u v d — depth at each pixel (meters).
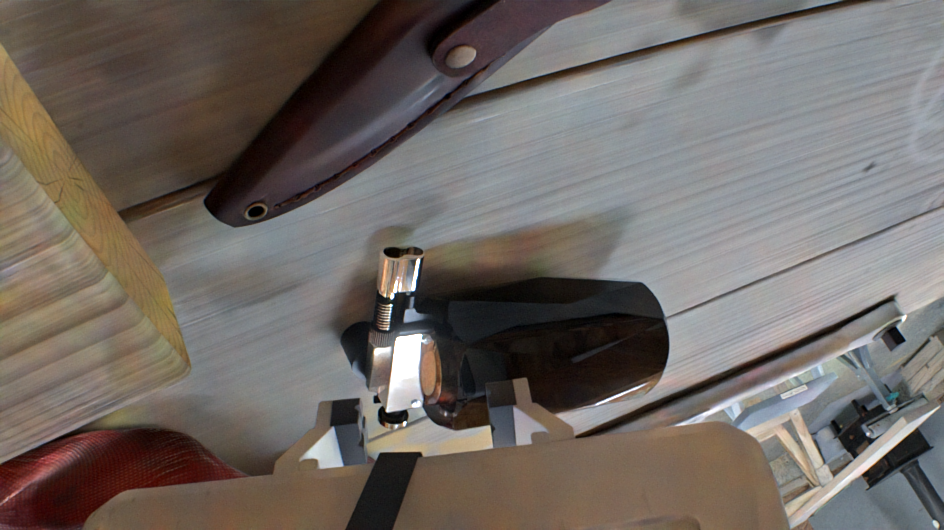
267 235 0.256
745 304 0.532
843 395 6.201
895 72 0.357
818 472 4.419
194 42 0.182
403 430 0.442
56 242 0.161
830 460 7.101
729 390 0.639
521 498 0.227
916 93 0.385
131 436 0.305
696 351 0.567
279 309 0.293
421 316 0.308
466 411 0.318
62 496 0.287
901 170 0.462
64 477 0.289
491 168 0.283
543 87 0.259
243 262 0.261
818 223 0.472
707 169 0.356
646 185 0.343
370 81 0.205
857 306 0.671
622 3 0.242
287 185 0.226
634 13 0.248
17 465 0.260
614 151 0.310
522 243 0.336
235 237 0.249
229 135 0.213
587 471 0.235
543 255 0.353
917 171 0.475
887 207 0.504
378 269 0.288
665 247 0.403
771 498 0.224
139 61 0.179
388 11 0.193
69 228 0.162
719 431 0.247
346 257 0.287
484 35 0.201
